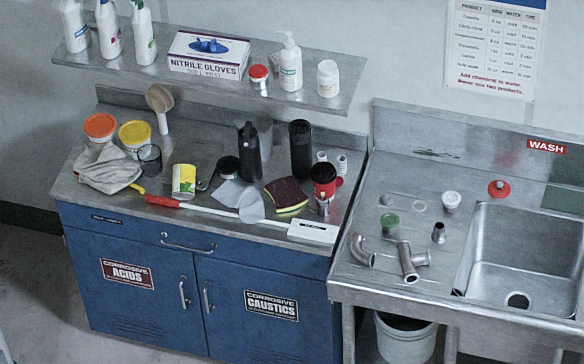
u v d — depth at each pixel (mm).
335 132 4508
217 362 5049
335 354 4751
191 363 5050
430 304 4074
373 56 4213
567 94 4087
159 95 4474
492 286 4486
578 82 4037
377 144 4491
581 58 3962
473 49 4060
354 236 4219
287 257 4362
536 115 4193
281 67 4063
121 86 4678
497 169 4408
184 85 4195
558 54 3978
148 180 4494
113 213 4468
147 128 4525
